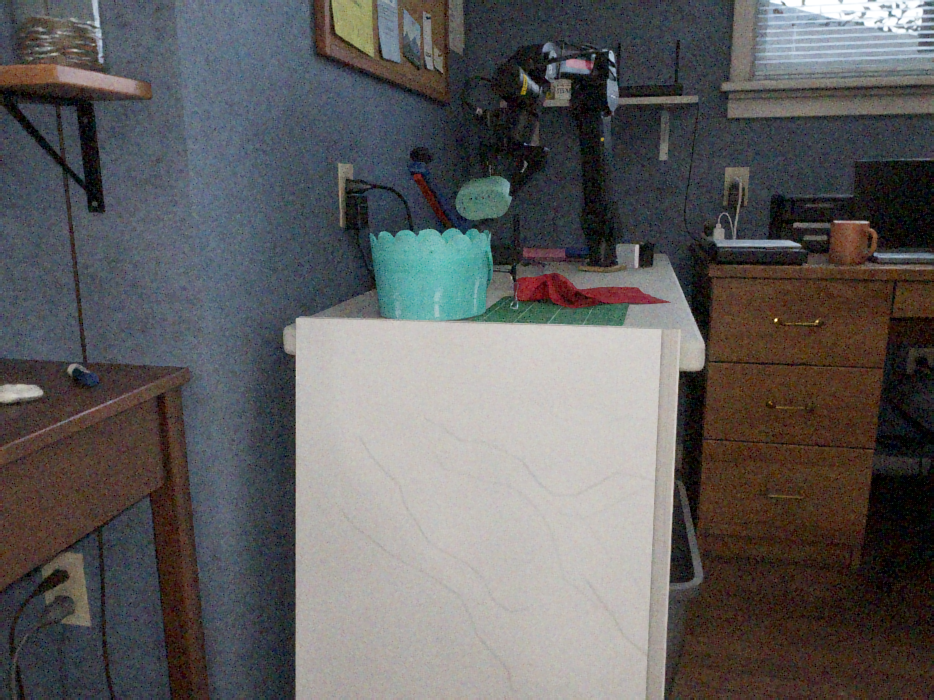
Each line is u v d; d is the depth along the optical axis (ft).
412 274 3.681
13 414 2.534
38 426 2.407
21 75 2.487
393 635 3.641
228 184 3.342
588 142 5.463
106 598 3.595
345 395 3.589
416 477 3.551
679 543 5.059
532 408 3.411
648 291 4.723
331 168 4.470
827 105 7.364
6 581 2.350
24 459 2.402
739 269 5.794
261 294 3.681
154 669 3.628
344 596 3.677
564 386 3.373
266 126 3.664
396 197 5.716
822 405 5.928
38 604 3.689
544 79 4.654
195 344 3.204
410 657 3.633
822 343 5.829
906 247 6.421
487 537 3.504
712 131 7.668
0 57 3.104
